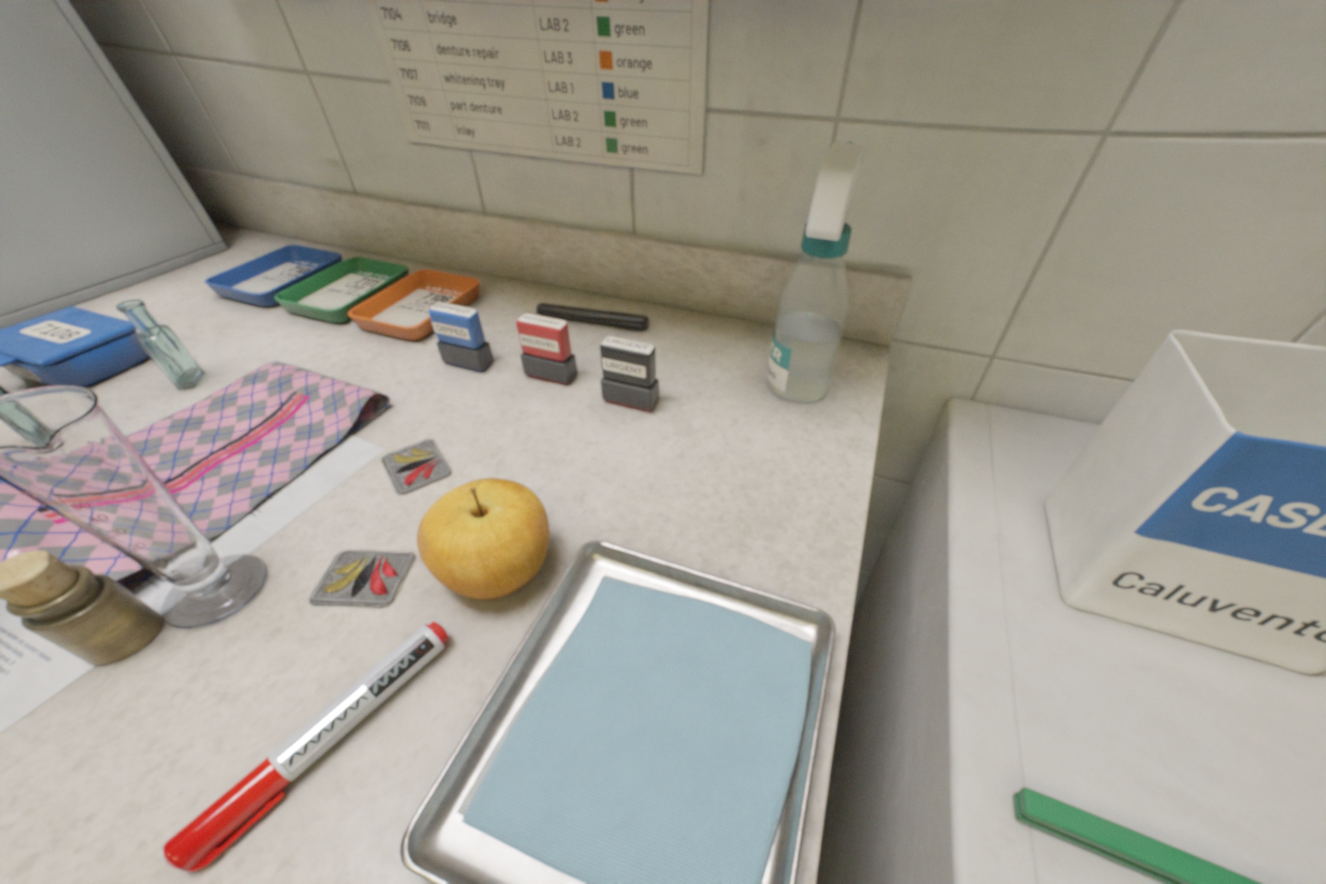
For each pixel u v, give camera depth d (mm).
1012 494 483
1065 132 426
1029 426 552
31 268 596
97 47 607
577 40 497
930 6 406
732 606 341
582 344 574
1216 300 462
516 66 531
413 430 471
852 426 475
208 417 479
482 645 325
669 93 498
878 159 478
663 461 442
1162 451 334
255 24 611
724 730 284
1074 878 286
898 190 488
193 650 324
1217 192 420
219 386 519
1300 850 300
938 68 426
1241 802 314
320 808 265
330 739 276
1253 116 391
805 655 314
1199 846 298
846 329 575
